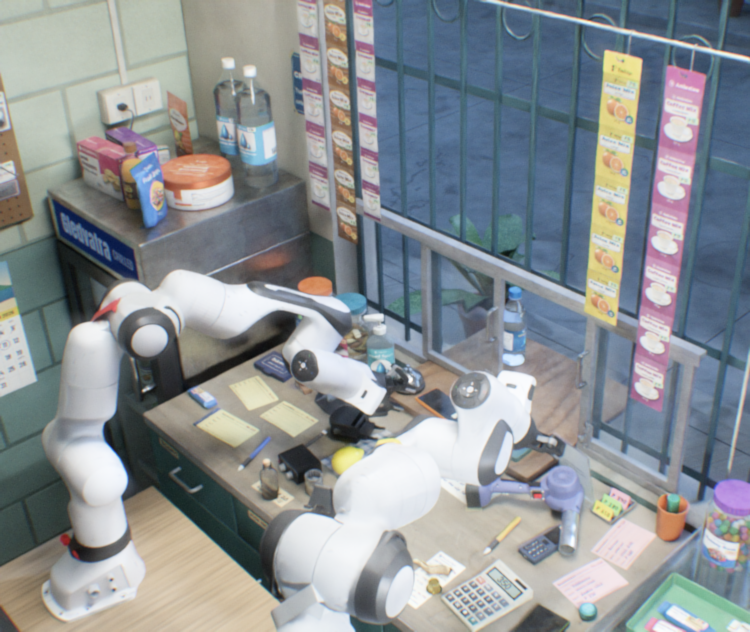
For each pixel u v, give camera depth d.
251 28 2.650
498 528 2.191
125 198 2.632
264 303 2.075
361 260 2.825
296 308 2.119
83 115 2.769
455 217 4.183
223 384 2.681
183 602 2.179
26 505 3.116
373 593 1.277
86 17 2.671
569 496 2.177
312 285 2.739
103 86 2.779
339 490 1.374
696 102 1.673
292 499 2.290
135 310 1.922
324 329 2.160
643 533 2.162
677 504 2.104
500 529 2.189
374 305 2.883
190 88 2.978
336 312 2.159
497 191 2.331
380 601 1.279
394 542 1.324
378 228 2.712
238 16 2.672
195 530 2.368
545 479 2.215
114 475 1.993
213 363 2.724
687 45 1.667
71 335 1.951
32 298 2.866
